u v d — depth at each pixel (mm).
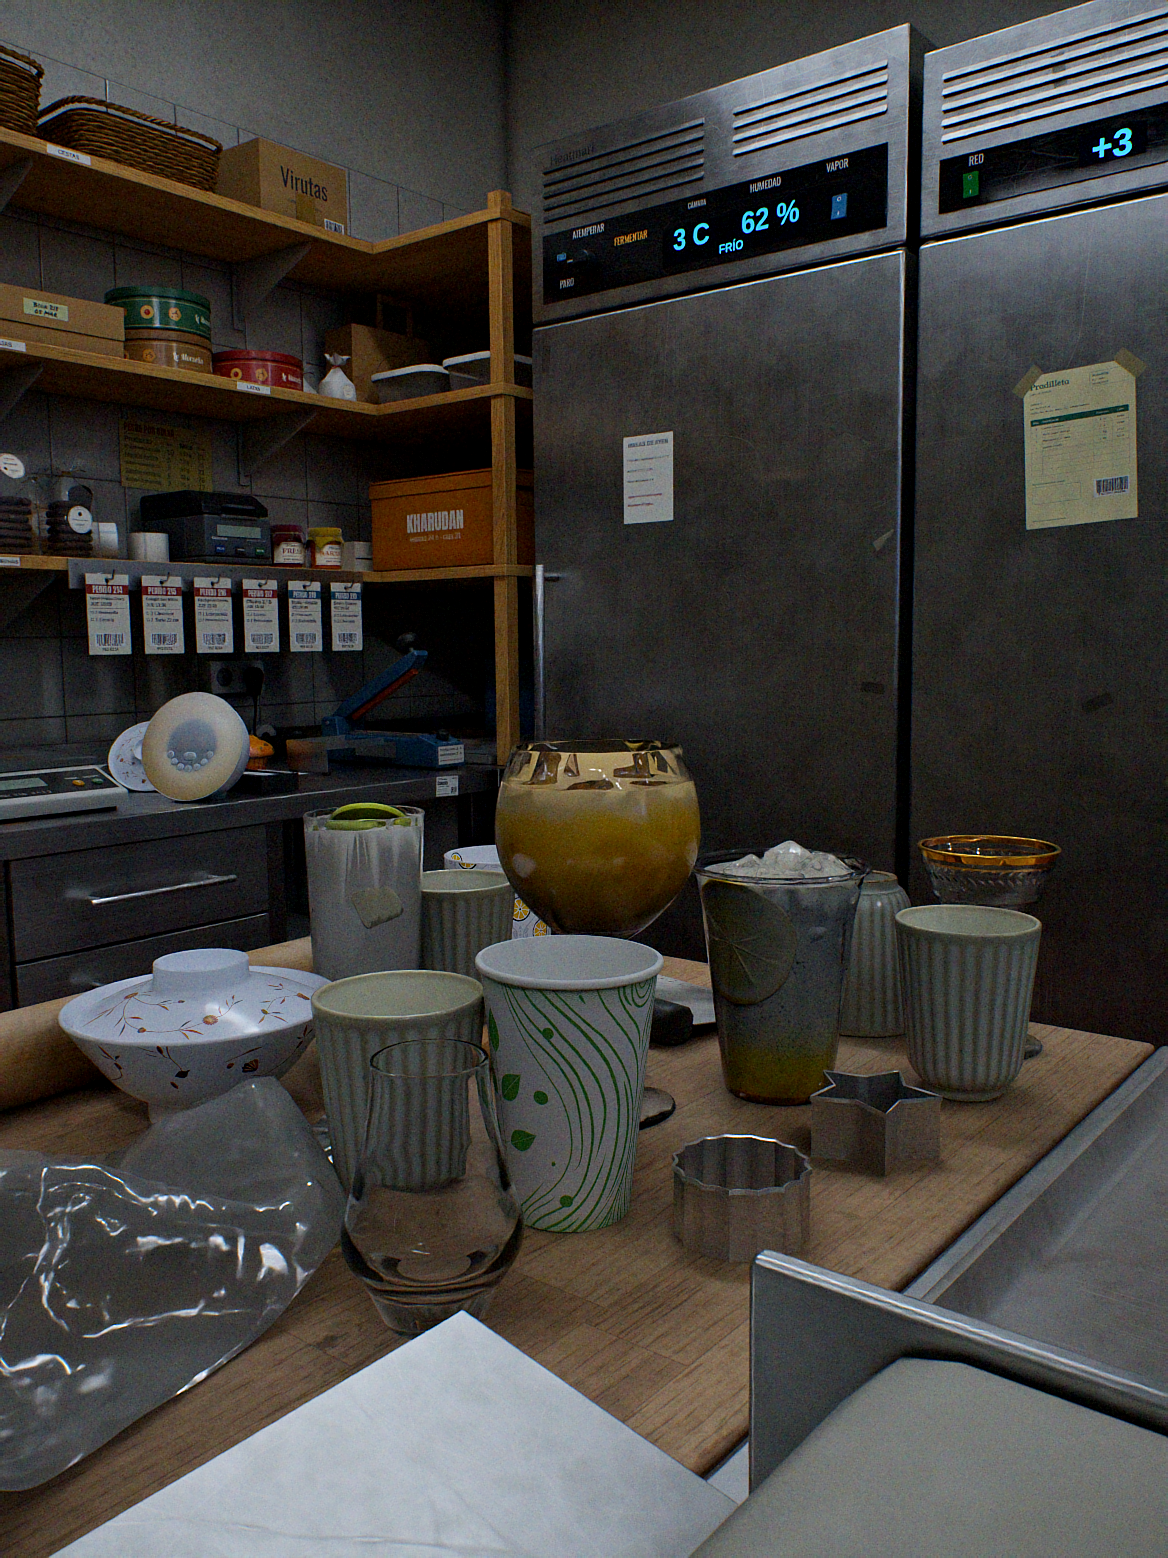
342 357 2573
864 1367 202
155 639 2210
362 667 2969
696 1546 207
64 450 2366
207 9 2548
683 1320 453
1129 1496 159
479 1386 236
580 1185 517
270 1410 403
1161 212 1636
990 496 1809
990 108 1763
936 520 1863
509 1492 213
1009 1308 456
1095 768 1752
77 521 2130
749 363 2035
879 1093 621
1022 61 1732
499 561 2432
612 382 2208
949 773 1885
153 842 1871
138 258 2460
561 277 2260
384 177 2934
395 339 2799
